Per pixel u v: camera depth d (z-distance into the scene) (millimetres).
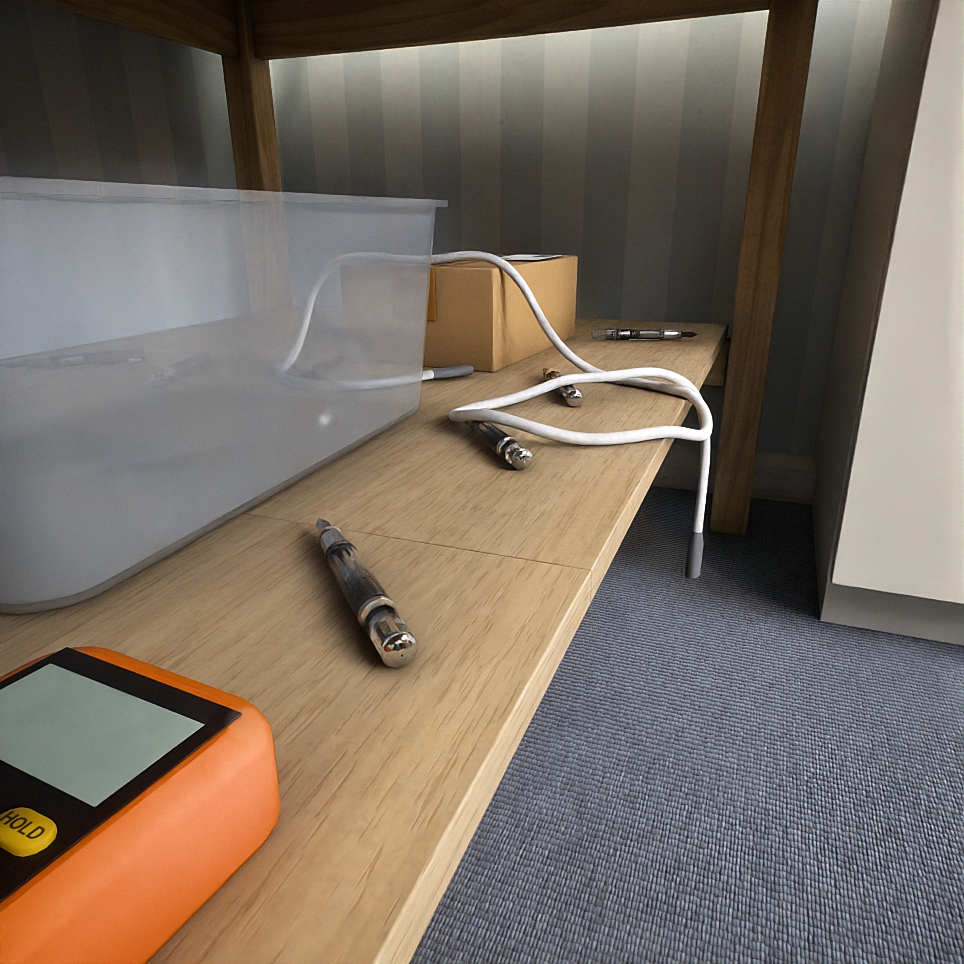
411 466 420
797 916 460
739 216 1031
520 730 220
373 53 1146
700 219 1050
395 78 1146
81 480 402
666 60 1004
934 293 607
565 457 434
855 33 922
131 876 133
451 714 210
